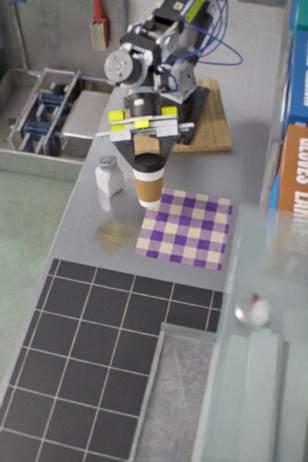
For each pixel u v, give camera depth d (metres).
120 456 0.918
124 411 0.963
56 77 2.412
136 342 1.037
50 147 2.384
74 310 1.075
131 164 1.121
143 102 1.077
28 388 0.985
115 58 1.010
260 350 0.582
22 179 2.359
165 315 1.069
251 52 1.518
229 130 1.344
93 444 0.929
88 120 2.278
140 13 2.175
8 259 2.136
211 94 1.394
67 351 1.027
